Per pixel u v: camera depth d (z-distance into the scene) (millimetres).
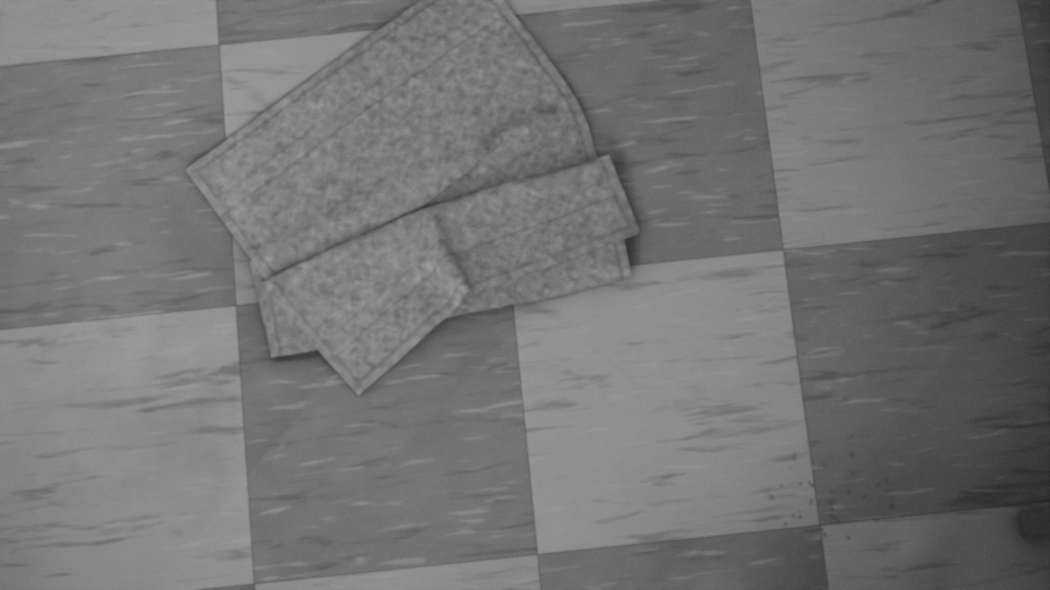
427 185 2241
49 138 2275
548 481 2177
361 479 2179
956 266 2230
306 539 2164
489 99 2277
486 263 2221
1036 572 2149
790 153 2262
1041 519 2060
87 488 2179
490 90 2279
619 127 2271
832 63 2287
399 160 2260
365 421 2194
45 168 2266
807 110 2274
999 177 2253
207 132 2274
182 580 2155
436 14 2302
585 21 2302
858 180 2254
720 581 2149
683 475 2177
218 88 2287
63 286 2233
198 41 2301
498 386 2202
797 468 2178
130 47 2300
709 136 2268
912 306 2219
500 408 2196
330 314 2212
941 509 2166
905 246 2236
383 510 2171
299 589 2151
